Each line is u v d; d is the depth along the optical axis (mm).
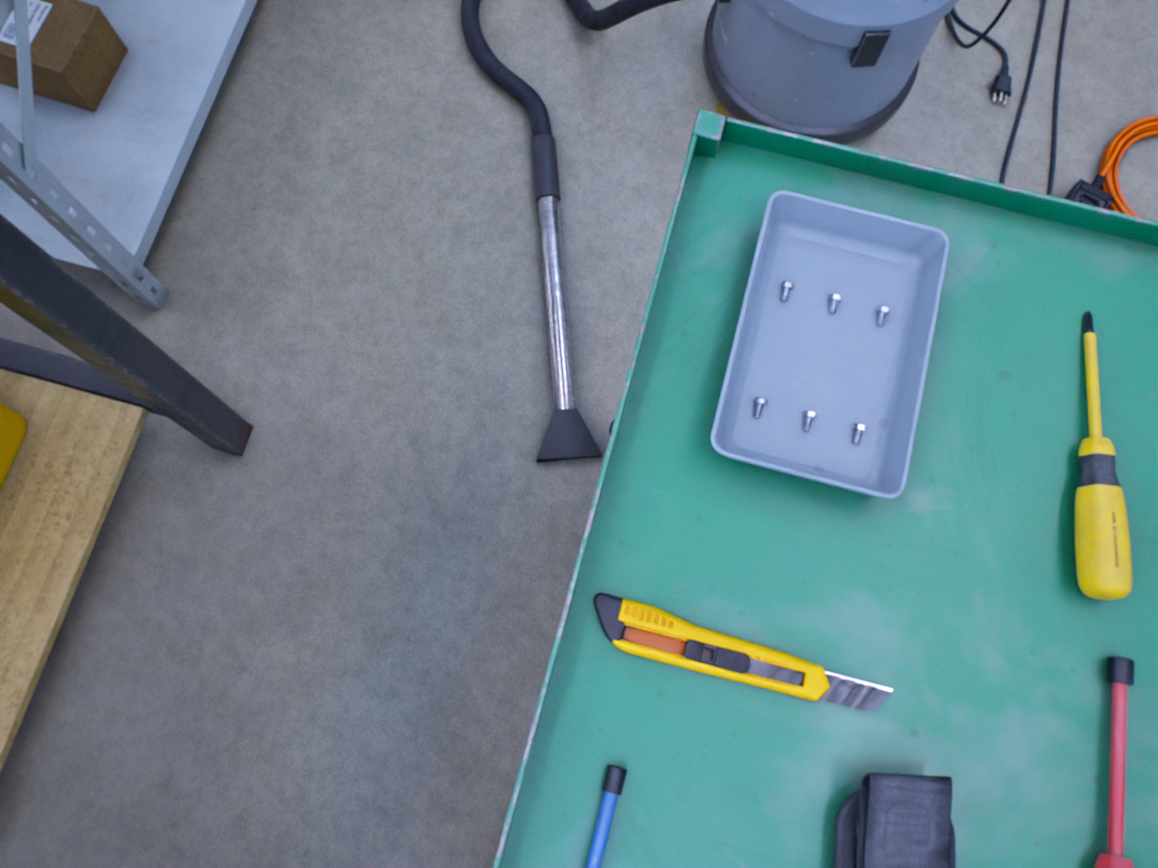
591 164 1586
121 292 1516
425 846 1304
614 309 1517
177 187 1566
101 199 1427
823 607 630
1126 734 610
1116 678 606
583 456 1452
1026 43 1658
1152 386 673
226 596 1391
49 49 1379
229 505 1427
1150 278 695
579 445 1433
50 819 1308
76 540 1213
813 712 612
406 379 1482
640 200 1569
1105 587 605
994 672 620
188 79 1483
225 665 1365
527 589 1398
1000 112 1620
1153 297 691
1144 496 652
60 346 1491
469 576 1402
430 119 1605
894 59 1365
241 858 1298
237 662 1366
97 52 1428
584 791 598
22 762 1328
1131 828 595
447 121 1605
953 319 685
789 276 688
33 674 1169
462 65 1634
